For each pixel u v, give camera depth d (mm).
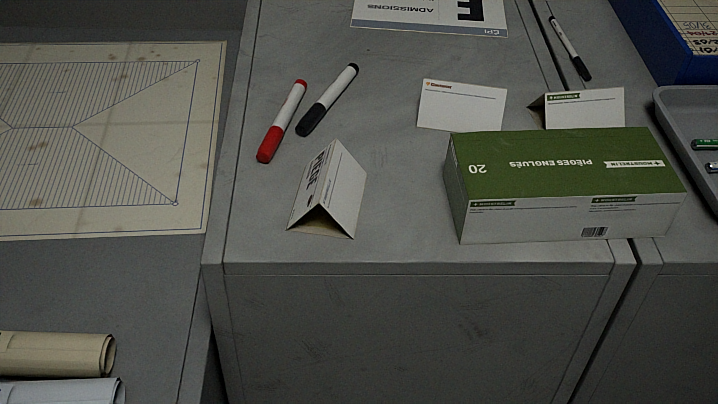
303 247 624
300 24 903
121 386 632
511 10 947
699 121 774
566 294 657
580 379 778
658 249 638
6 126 918
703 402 815
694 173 694
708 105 787
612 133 663
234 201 663
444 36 893
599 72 844
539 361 741
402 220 652
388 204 667
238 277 625
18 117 933
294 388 768
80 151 887
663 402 813
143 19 2358
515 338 708
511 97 801
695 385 786
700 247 640
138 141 905
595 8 958
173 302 721
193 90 991
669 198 610
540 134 659
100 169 864
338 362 732
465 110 746
